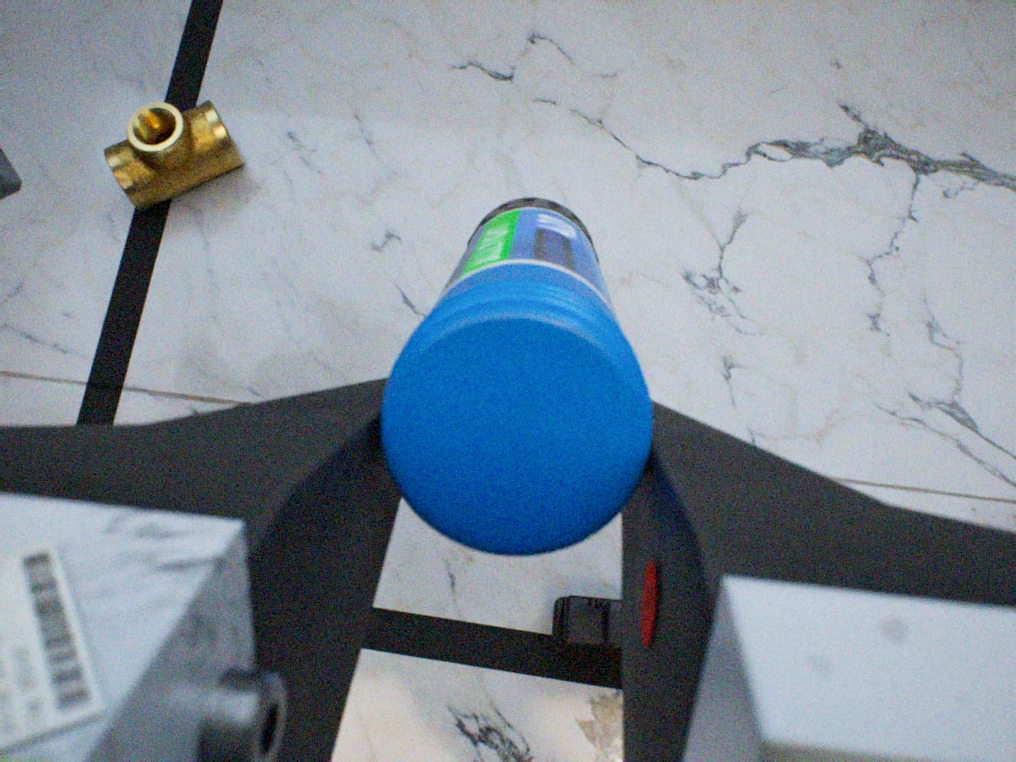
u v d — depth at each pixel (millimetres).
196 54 462
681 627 54
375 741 357
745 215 423
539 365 73
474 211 429
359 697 363
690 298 411
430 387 74
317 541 62
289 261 424
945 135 432
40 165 445
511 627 369
